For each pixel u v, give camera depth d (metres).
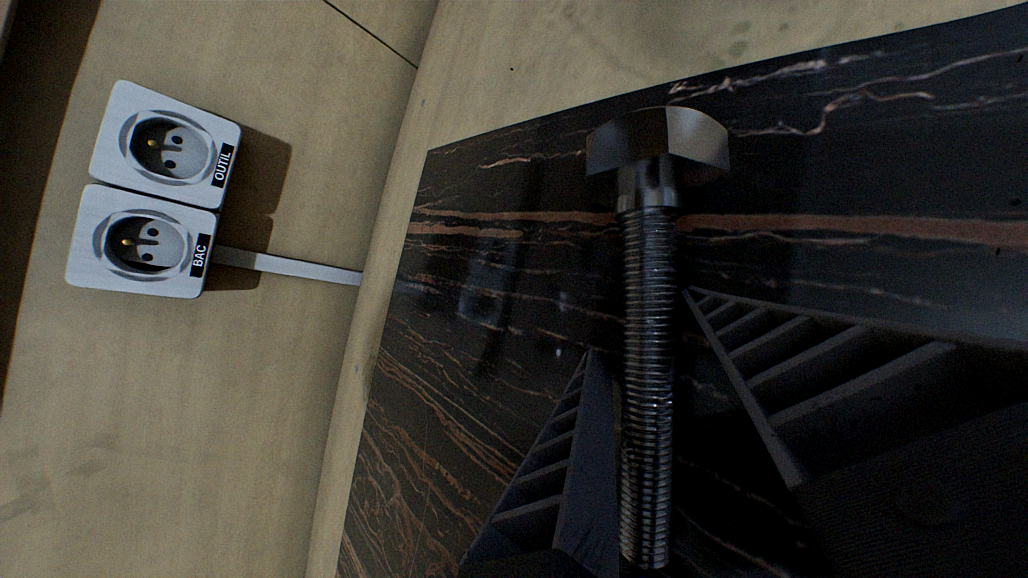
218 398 0.247
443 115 0.256
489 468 0.152
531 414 0.141
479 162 0.205
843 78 0.084
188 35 0.195
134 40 0.175
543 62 0.181
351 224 0.311
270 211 0.257
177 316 0.219
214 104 0.215
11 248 0.152
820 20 0.091
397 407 0.222
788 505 0.077
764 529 0.080
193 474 0.237
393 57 0.310
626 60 0.141
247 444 0.267
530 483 0.074
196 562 0.242
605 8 0.155
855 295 0.076
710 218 0.105
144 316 0.204
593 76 0.153
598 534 0.058
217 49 0.209
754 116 0.100
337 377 0.325
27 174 0.152
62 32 0.152
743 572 0.080
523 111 0.185
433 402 0.193
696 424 0.097
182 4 0.188
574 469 0.066
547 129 0.167
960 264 0.063
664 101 0.123
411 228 0.255
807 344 0.053
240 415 0.261
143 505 0.212
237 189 0.236
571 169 0.150
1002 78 0.062
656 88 0.127
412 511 0.190
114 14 0.165
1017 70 0.060
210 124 0.190
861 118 0.080
